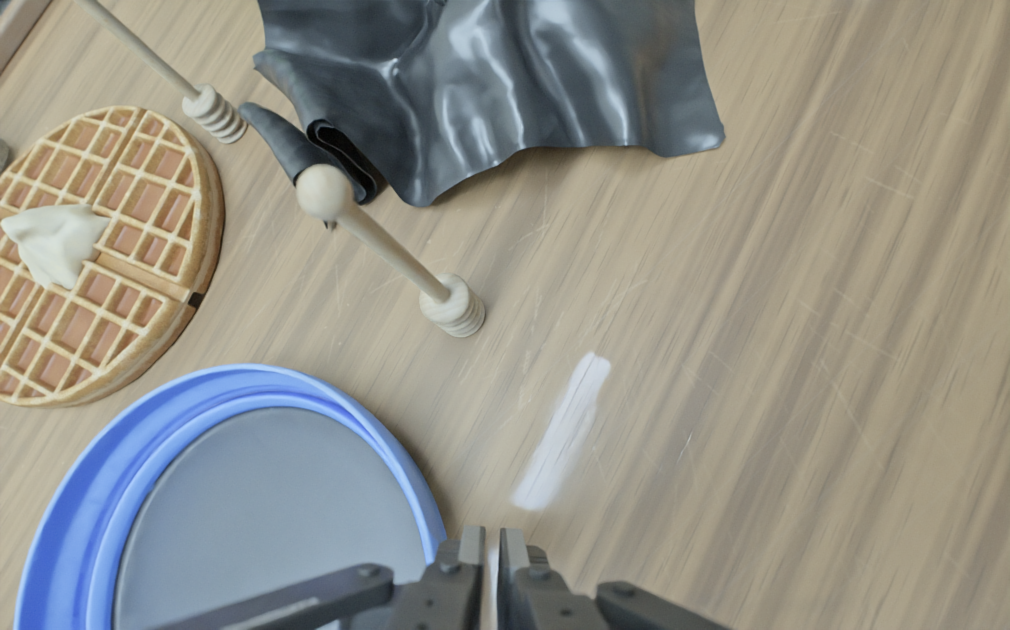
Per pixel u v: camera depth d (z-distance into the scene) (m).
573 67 0.186
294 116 0.266
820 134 0.190
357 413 0.174
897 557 0.151
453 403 0.202
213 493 0.215
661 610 0.099
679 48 0.208
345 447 0.206
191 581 0.207
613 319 0.193
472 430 0.197
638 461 0.178
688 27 0.211
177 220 0.253
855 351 0.168
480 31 0.177
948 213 0.171
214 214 0.252
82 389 0.236
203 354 0.242
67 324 0.253
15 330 0.259
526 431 0.191
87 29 0.340
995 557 0.145
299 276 0.238
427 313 0.186
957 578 0.146
